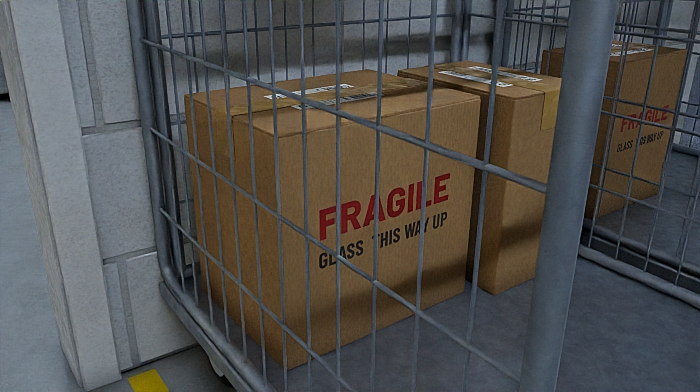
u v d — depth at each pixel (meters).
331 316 0.859
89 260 0.992
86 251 0.984
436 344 0.900
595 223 1.243
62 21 0.863
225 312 0.846
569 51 0.310
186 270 1.066
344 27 1.152
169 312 1.126
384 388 0.810
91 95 0.931
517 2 1.399
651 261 1.148
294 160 0.739
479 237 0.404
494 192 0.973
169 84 0.993
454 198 0.944
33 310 1.298
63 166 0.924
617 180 1.320
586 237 1.254
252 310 0.883
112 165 0.981
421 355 0.876
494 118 0.939
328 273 0.830
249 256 0.850
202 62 0.721
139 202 1.027
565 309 0.358
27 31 0.841
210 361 1.088
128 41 0.936
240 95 0.904
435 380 0.826
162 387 1.073
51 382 1.085
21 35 0.839
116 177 0.991
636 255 1.170
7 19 0.836
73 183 0.939
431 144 0.423
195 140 0.800
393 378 0.829
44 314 1.284
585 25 0.299
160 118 0.956
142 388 1.070
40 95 0.876
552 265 0.348
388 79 1.018
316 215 0.786
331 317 0.860
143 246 1.055
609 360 0.868
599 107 0.315
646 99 0.992
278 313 0.816
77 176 0.939
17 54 0.856
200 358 1.150
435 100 0.881
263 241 0.803
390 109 0.831
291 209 0.759
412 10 1.232
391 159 0.837
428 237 0.935
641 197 1.409
